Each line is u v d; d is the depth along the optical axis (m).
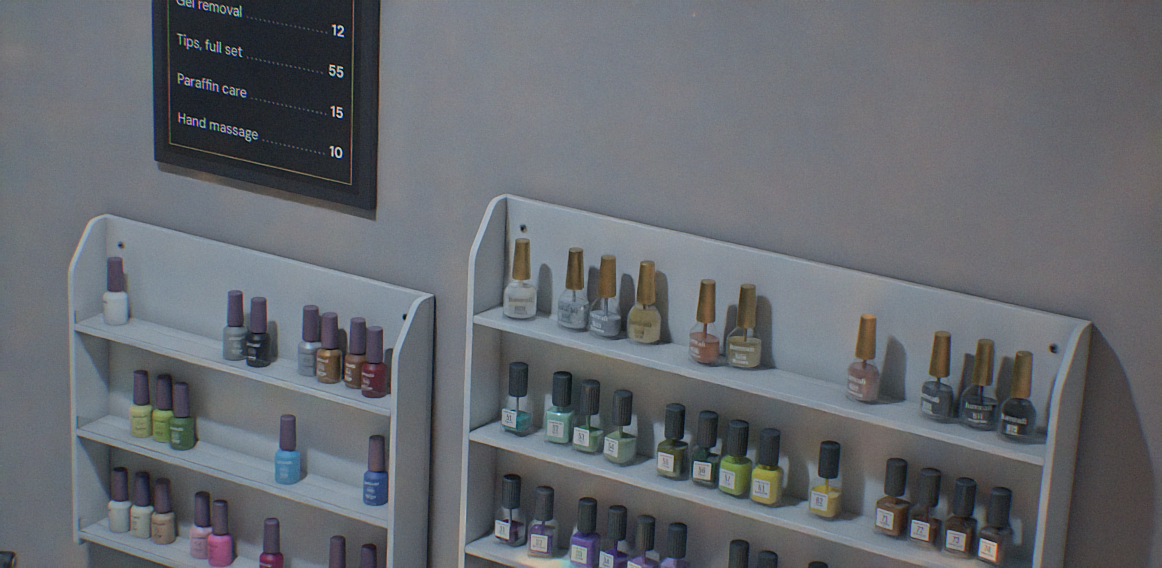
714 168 2.408
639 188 2.459
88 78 2.806
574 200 2.503
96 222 2.819
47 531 3.036
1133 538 2.279
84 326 2.816
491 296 2.546
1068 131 2.208
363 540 2.757
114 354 2.883
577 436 2.515
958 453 2.336
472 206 2.573
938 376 2.286
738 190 2.400
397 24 2.562
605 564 2.539
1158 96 2.157
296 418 2.762
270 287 2.731
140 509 2.885
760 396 2.434
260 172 2.693
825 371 2.388
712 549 2.512
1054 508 2.258
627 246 2.470
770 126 2.363
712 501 2.427
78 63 2.808
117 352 2.879
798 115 2.344
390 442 2.623
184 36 2.699
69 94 2.828
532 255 2.534
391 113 2.596
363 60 2.581
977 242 2.282
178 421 2.806
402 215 2.624
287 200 2.701
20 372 2.988
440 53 2.543
